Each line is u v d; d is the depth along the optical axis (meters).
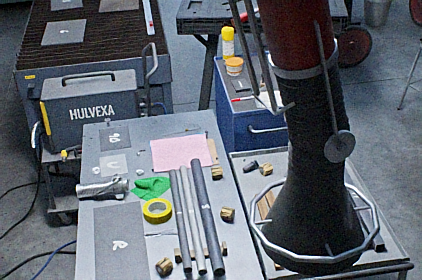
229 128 3.082
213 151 2.818
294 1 1.271
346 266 1.678
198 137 2.924
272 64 1.426
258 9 1.354
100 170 2.740
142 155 2.826
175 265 2.215
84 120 3.387
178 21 3.810
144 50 3.524
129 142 2.919
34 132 3.620
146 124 3.057
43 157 3.457
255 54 3.406
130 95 3.348
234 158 2.872
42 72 3.768
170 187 2.608
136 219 2.440
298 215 1.644
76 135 3.431
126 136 2.966
